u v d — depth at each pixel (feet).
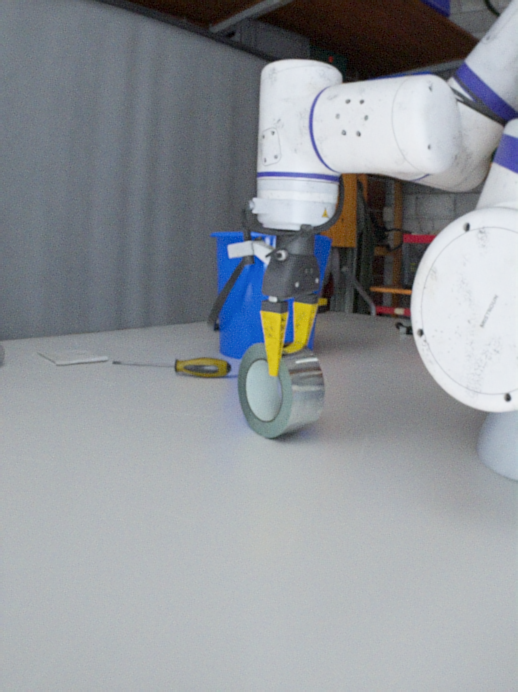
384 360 3.872
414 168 1.656
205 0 7.380
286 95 1.960
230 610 1.043
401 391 2.976
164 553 1.287
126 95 4.939
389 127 1.603
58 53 4.369
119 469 1.837
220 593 1.111
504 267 1.196
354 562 1.235
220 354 4.040
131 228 5.121
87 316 4.831
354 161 1.804
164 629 0.964
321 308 6.796
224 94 5.854
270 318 2.073
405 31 7.974
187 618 1.008
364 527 1.424
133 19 4.903
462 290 1.293
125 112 4.950
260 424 2.259
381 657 0.849
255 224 6.343
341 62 9.893
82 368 3.403
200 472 1.848
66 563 1.193
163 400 2.762
